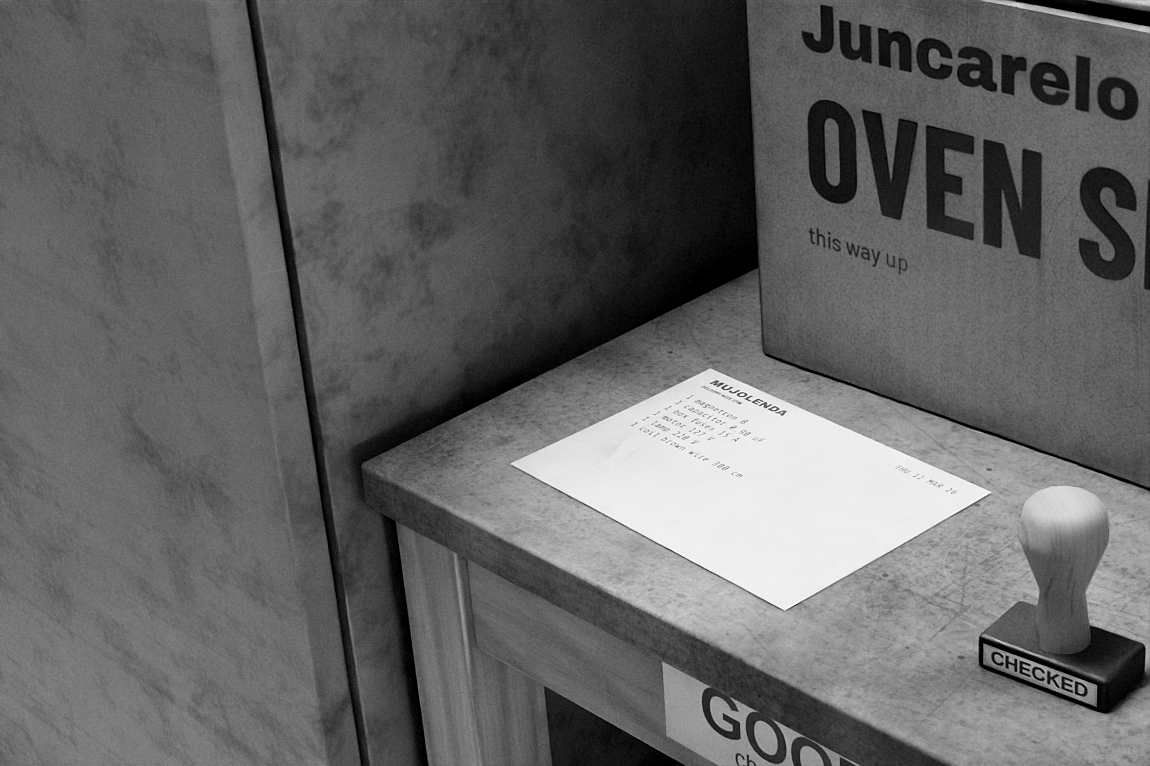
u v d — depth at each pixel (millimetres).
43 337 980
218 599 944
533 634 840
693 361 916
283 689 929
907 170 820
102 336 935
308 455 869
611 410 883
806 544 781
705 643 736
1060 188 773
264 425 858
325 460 871
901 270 841
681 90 950
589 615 781
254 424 863
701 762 788
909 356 855
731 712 763
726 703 763
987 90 780
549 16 886
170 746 1040
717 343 928
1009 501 796
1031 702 689
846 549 776
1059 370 804
